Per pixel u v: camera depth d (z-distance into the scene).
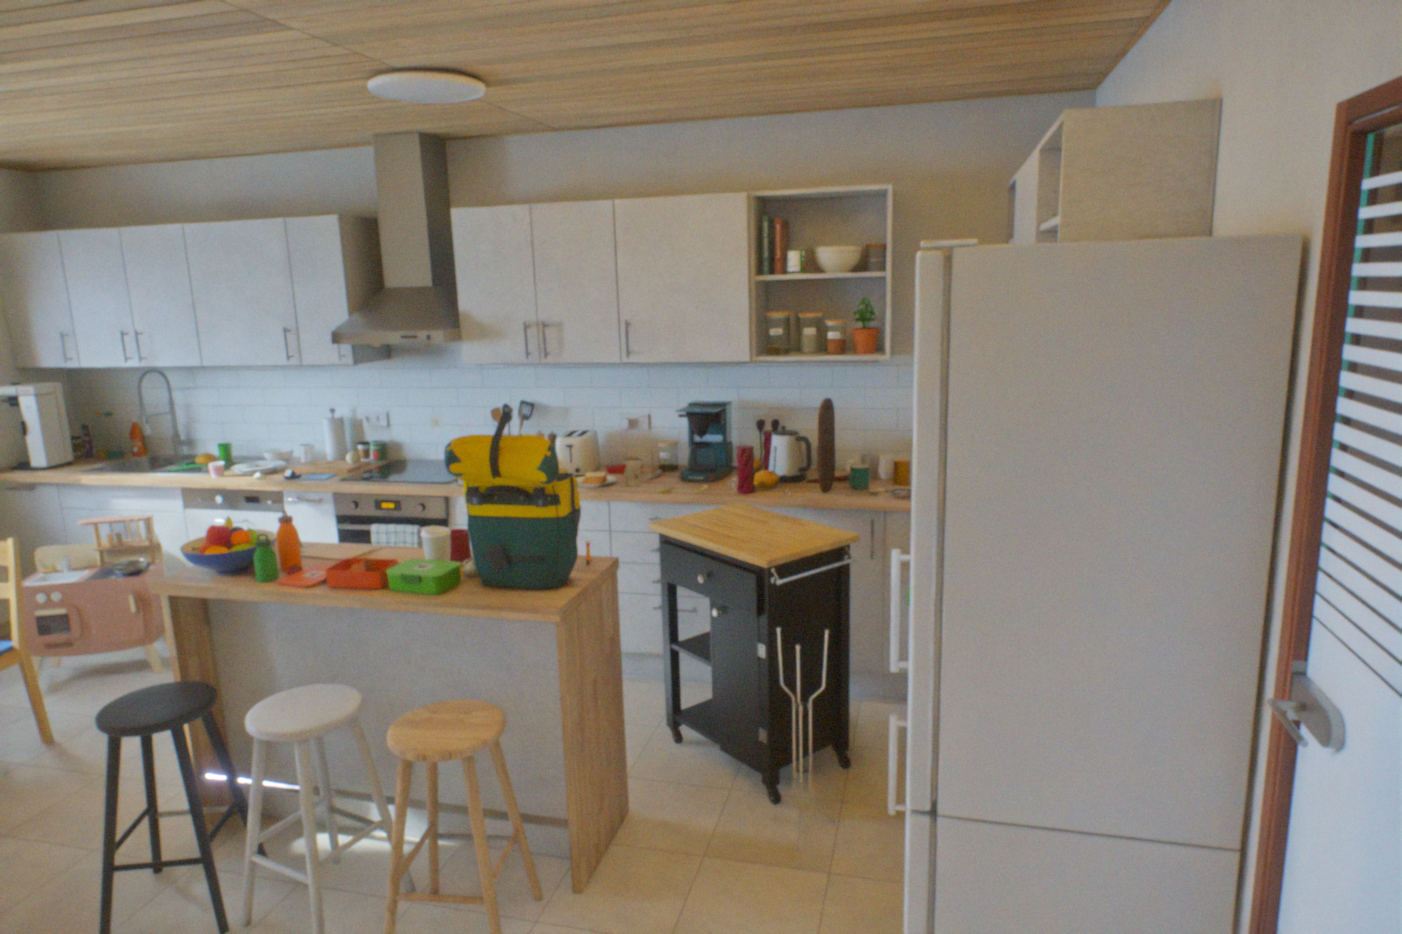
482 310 4.265
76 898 2.796
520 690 2.827
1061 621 1.769
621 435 4.562
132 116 3.701
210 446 5.218
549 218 4.090
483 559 2.696
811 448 4.329
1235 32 1.969
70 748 3.736
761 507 3.852
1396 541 1.261
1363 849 1.335
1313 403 1.484
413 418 4.844
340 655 2.976
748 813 3.133
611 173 4.313
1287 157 1.657
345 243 4.416
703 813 3.141
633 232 4.006
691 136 4.183
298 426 5.039
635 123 4.215
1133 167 2.120
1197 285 1.592
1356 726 1.366
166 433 5.279
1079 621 1.761
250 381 5.058
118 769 2.566
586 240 4.068
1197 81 2.254
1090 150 2.136
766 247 3.936
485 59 2.956
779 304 4.217
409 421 4.854
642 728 3.755
